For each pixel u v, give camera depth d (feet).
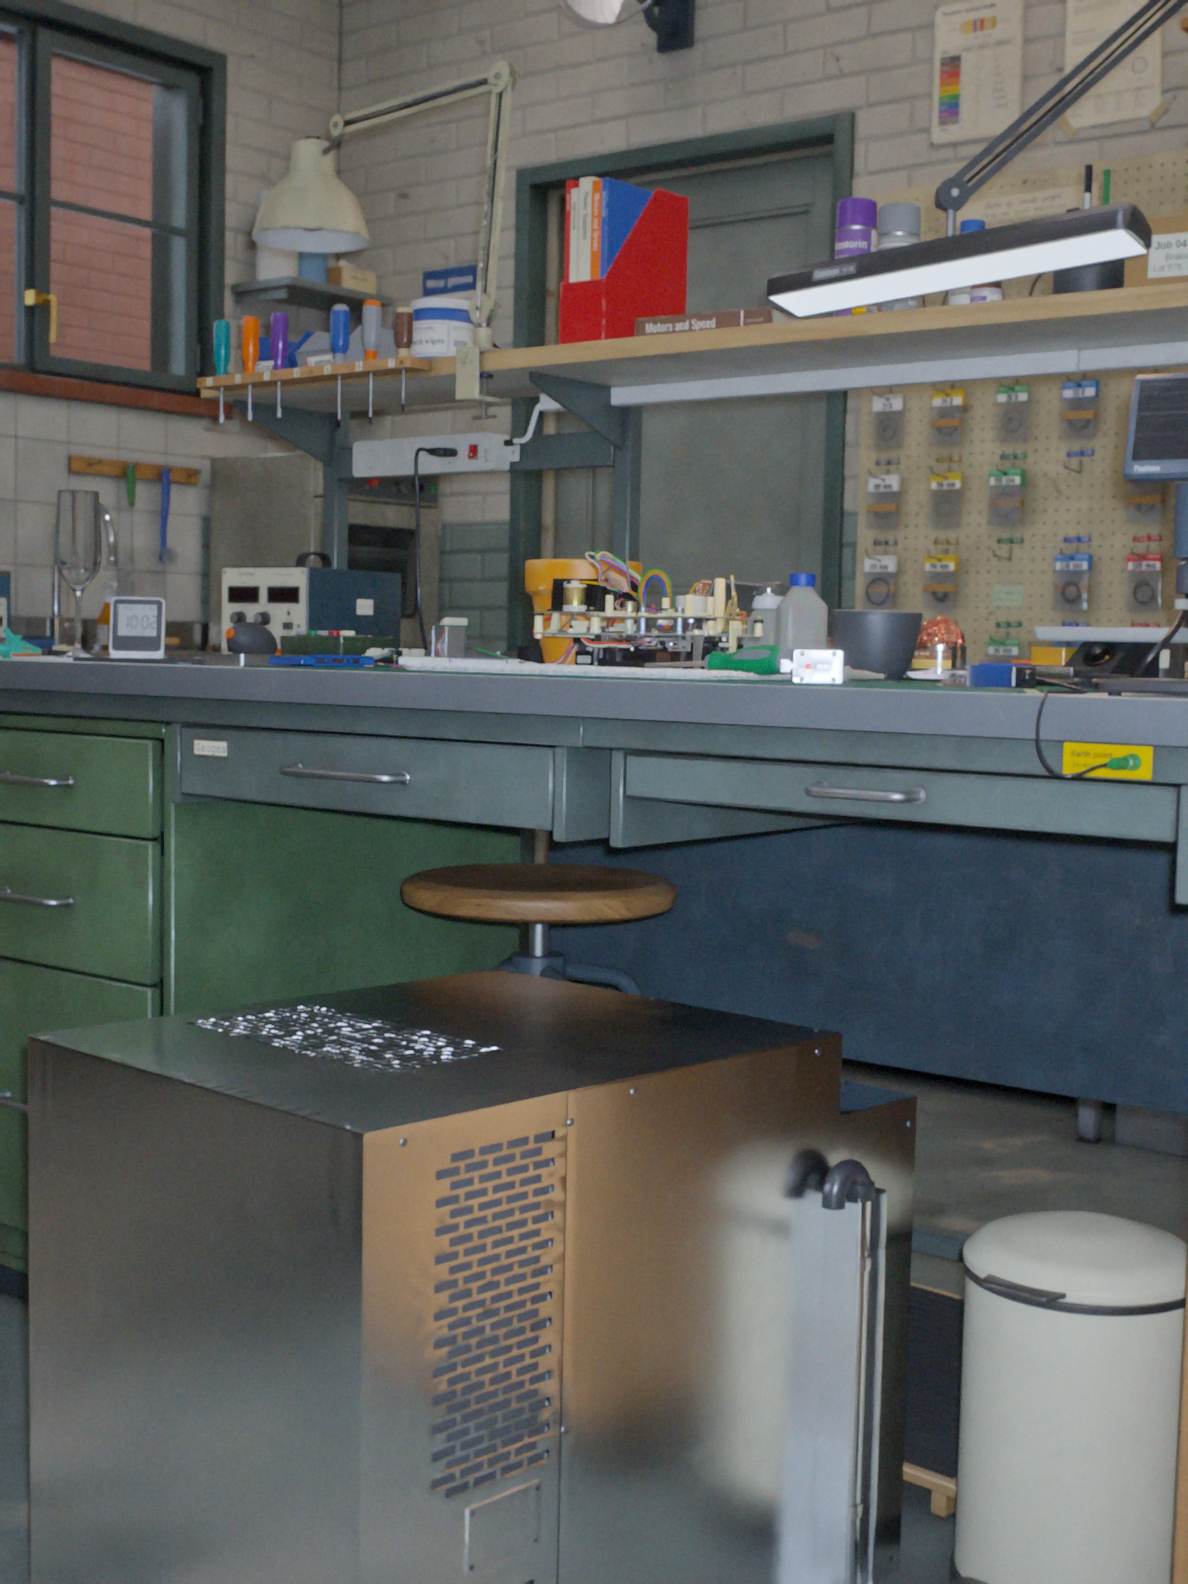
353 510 16.032
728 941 8.594
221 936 7.729
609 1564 5.154
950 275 6.230
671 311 8.611
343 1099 4.772
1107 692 5.132
